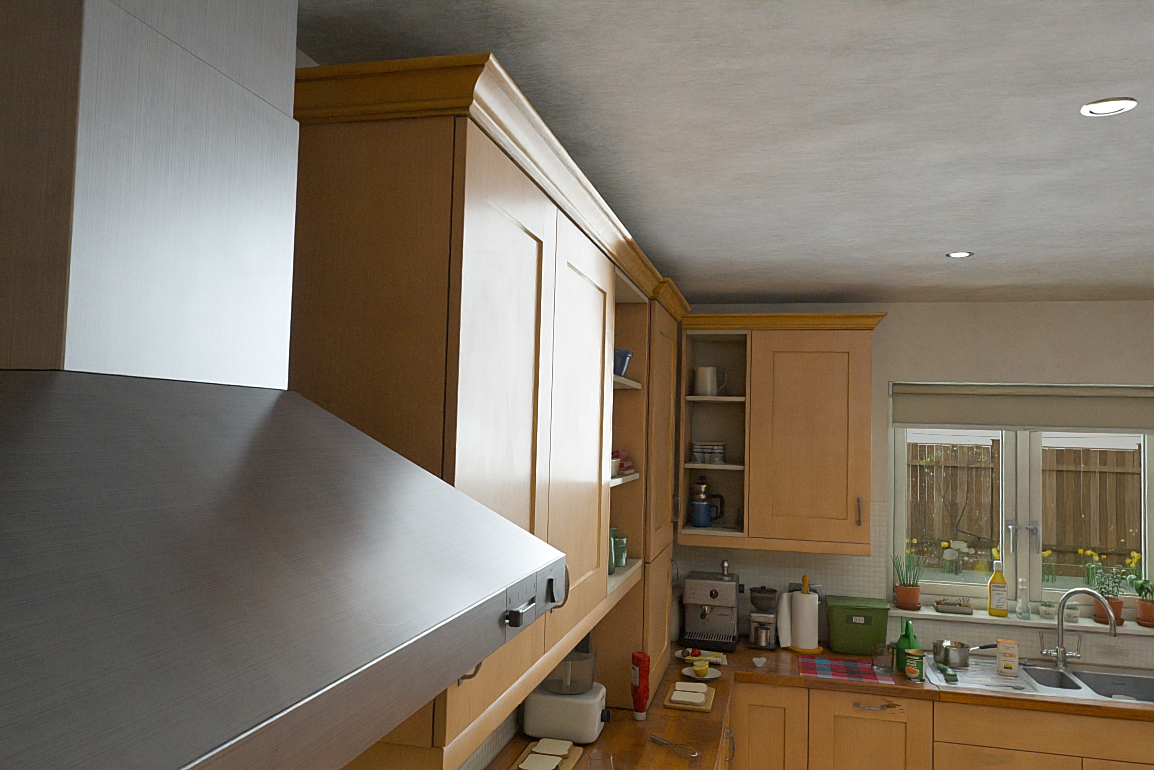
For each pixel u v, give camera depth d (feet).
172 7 2.379
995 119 5.239
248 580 1.858
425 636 2.227
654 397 9.358
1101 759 9.822
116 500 1.750
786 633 11.956
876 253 9.182
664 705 9.290
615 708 9.218
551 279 5.414
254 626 1.744
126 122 2.197
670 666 10.916
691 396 12.105
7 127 2.094
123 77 2.185
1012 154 5.873
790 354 11.786
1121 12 3.893
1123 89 4.741
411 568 2.488
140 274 2.253
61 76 2.063
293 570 2.021
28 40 2.094
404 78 3.907
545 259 5.271
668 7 3.962
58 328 2.022
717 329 12.020
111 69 2.146
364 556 2.337
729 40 4.279
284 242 2.901
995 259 9.321
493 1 3.951
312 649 1.824
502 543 3.225
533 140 4.678
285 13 2.916
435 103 3.927
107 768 1.235
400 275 3.973
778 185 6.761
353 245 4.042
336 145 4.095
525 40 4.342
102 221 2.125
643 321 9.283
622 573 8.191
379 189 4.026
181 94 2.396
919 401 12.498
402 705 2.096
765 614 11.926
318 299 4.070
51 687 1.277
